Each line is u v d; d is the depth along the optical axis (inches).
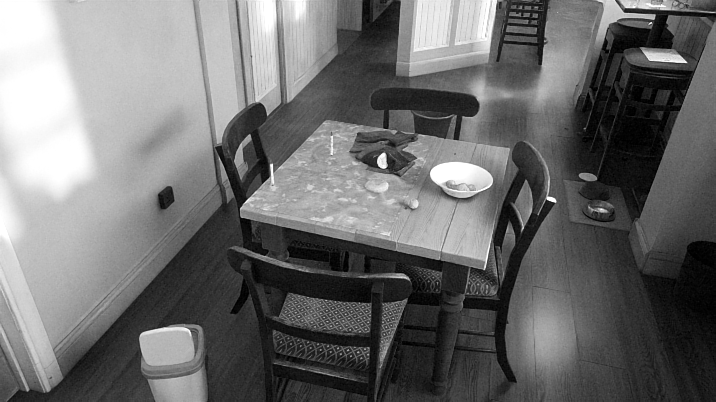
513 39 269.40
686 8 135.40
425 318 99.46
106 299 94.63
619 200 137.18
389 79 214.41
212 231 121.91
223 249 116.22
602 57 170.84
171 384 75.18
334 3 226.90
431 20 211.46
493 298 79.20
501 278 83.06
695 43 154.01
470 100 99.42
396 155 86.39
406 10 205.04
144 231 102.96
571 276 110.94
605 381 88.23
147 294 103.58
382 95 101.65
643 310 102.82
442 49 220.08
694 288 101.17
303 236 77.86
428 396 84.73
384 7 299.71
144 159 99.45
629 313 102.01
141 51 93.99
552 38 271.98
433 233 70.52
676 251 108.60
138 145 97.07
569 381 88.00
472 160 88.83
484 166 87.08
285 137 165.77
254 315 99.21
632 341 95.93
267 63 172.66
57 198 80.18
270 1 167.28
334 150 90.91
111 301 95.42
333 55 236.20
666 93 170.58
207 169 123.50
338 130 97.99
